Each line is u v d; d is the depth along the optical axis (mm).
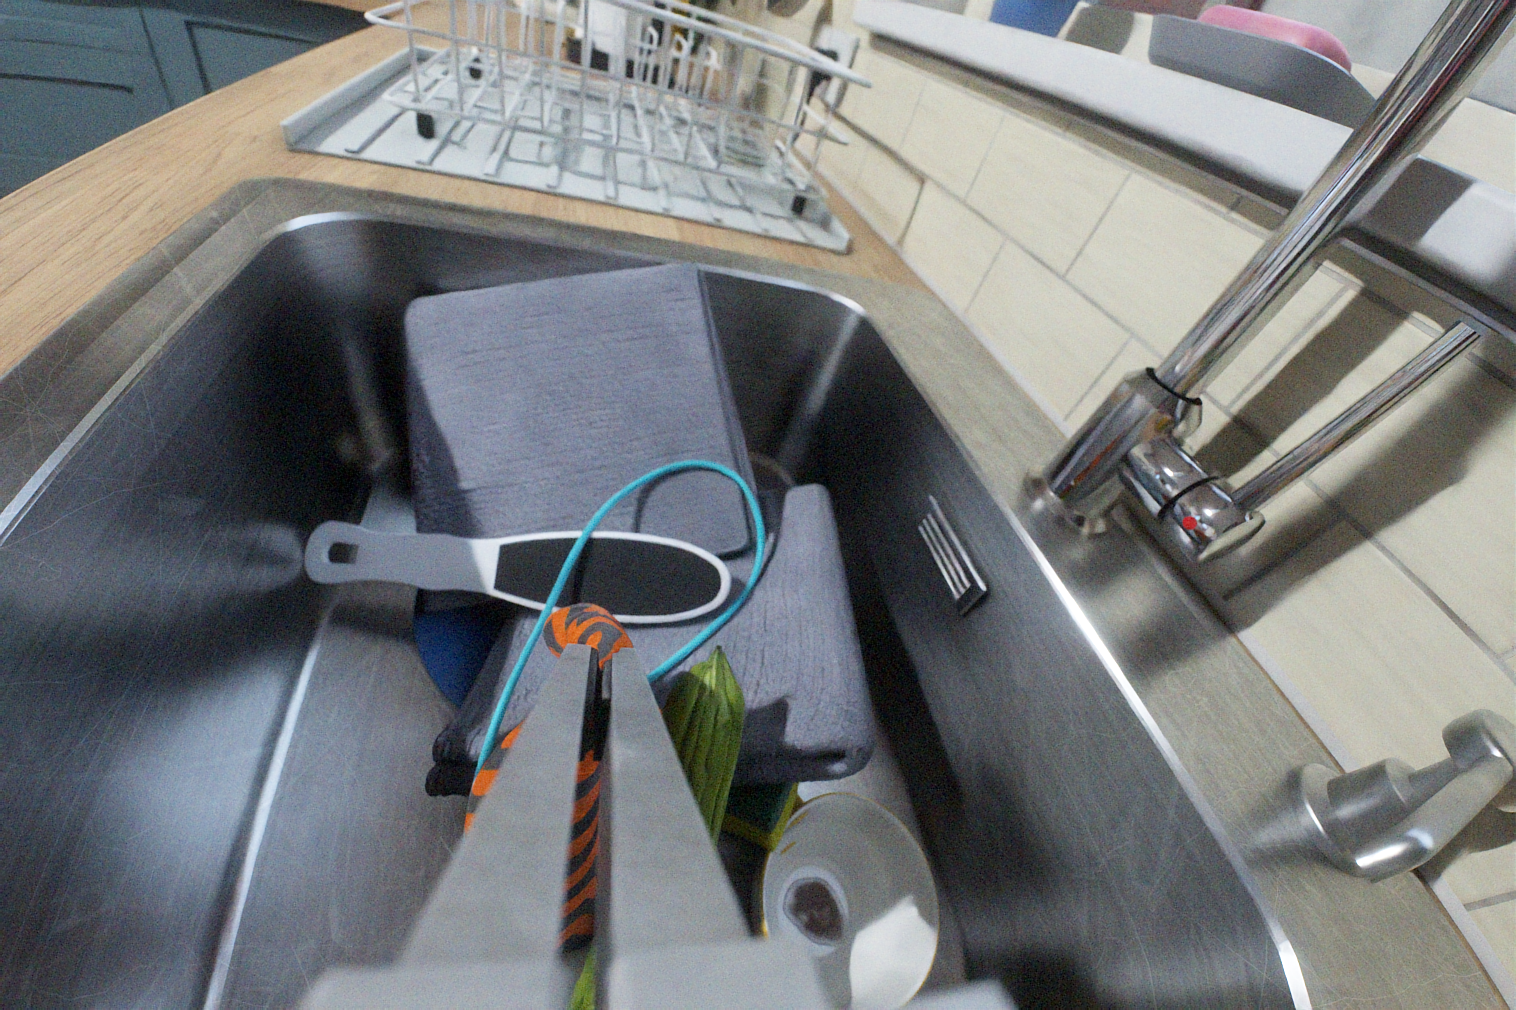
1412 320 193
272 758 238
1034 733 242
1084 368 344
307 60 477
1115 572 256
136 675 167
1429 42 139
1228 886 164
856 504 397
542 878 57
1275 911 153
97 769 148
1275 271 187
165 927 166
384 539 283
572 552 271
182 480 194
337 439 325
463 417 305
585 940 186
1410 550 194
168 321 193
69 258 203
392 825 238
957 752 286
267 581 247
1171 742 190
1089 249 339
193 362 201
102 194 240
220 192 271
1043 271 375
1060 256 361
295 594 271
